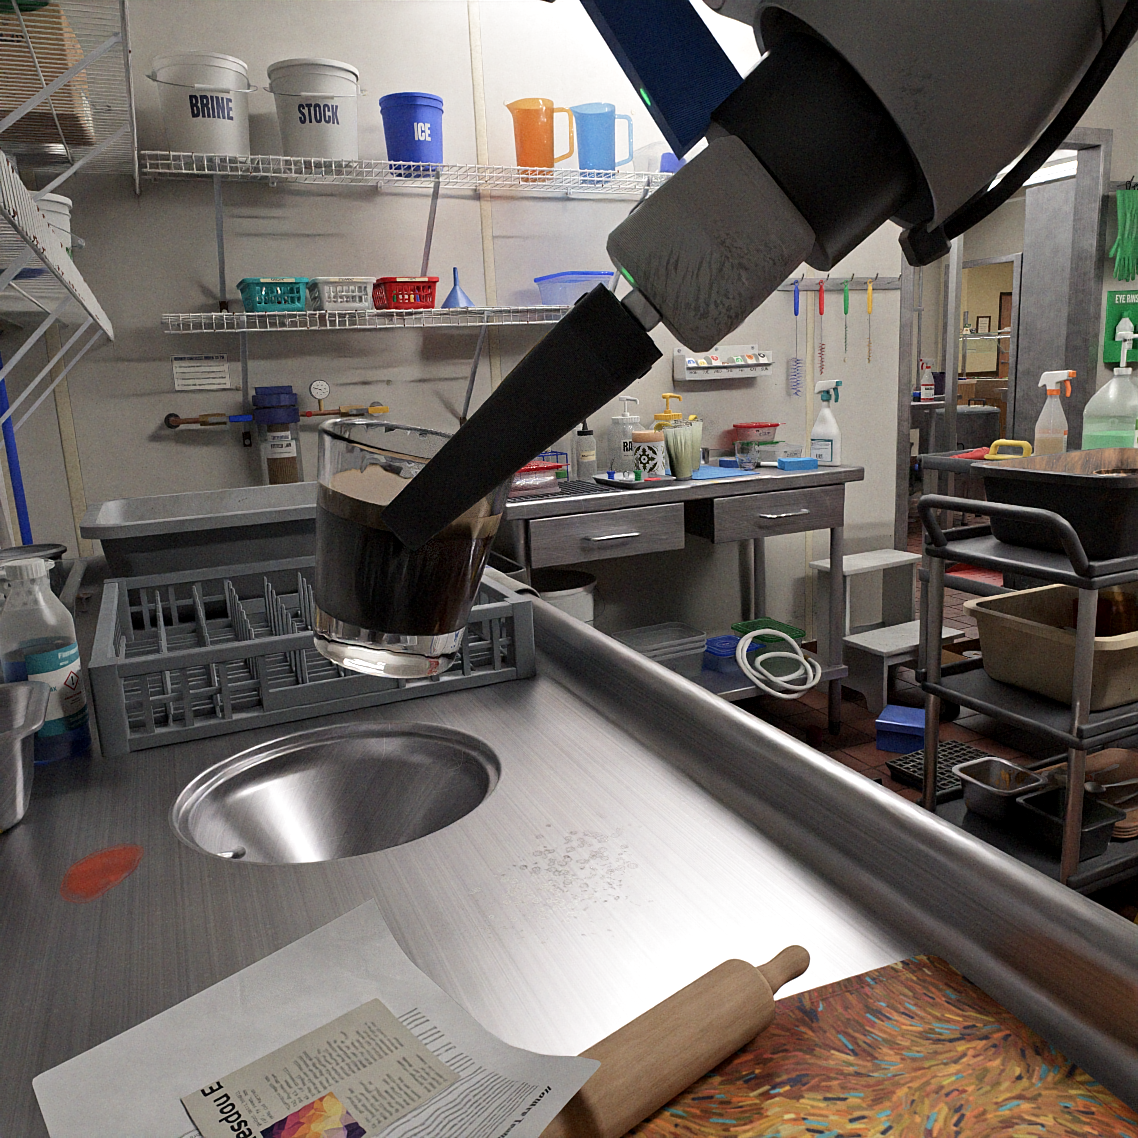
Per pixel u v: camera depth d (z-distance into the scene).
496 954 0.629
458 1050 0.540
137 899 0.718
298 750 1.029
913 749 2.946
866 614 3.760
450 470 0.244
